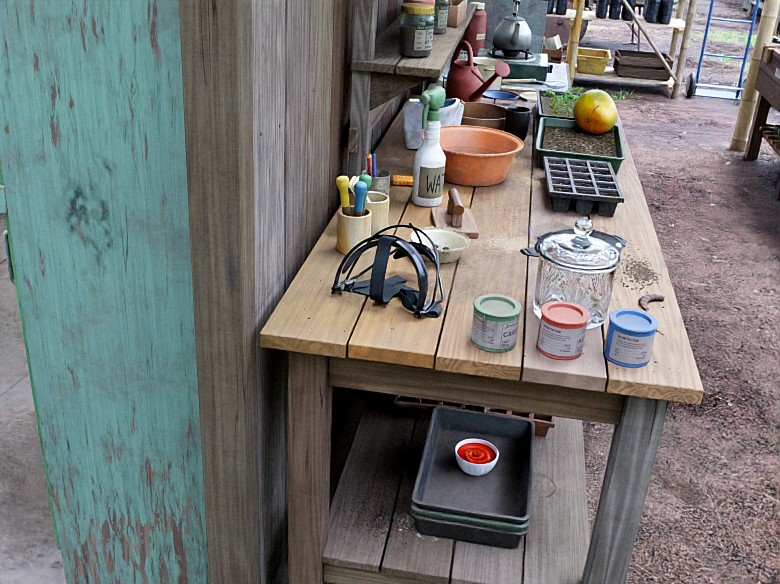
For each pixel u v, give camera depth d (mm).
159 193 1489
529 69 3832
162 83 1401
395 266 1762
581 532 1861
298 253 1794
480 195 2178
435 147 2030
